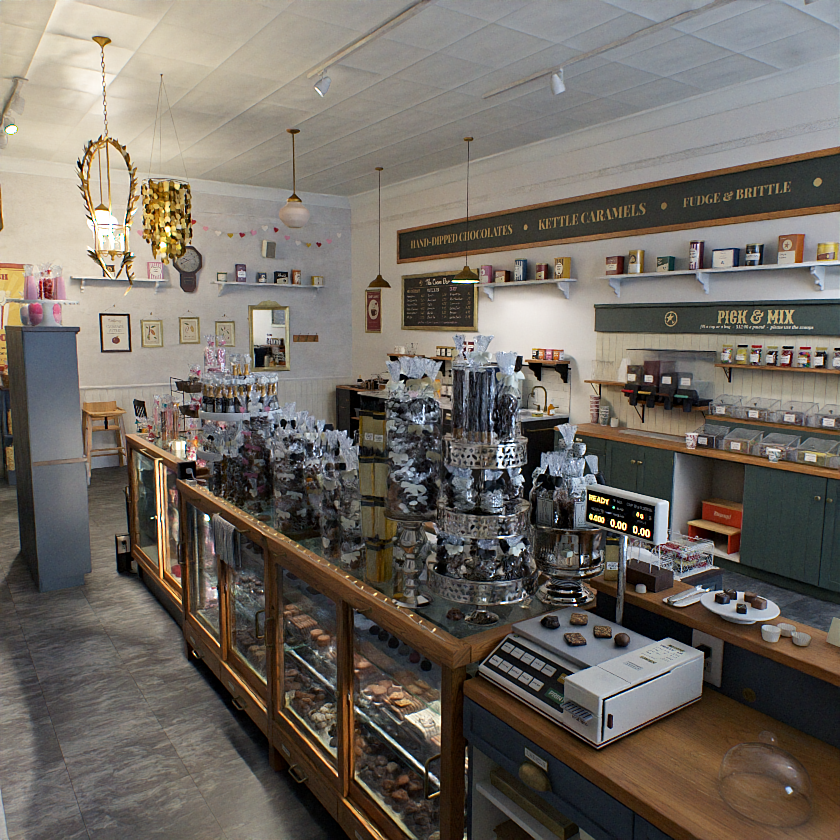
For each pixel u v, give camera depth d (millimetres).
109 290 8841
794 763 1489
